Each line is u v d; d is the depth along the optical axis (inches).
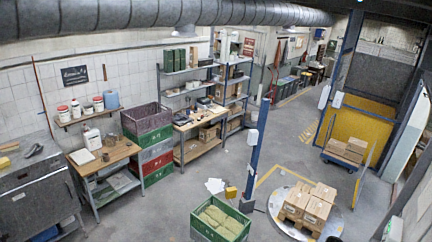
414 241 50.90
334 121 177.43
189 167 160.49
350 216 131.68
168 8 46.84
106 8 37.16
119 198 129.82
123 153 112.69
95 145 112.15
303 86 352.95
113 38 106.96
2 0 24.85
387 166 159.76
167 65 128.60
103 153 105.33
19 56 78.40
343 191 151.15
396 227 62.84
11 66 77.53
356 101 214.05
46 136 89.00
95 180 117.20
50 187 80.53
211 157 173.05
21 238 76.84
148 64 128.05
